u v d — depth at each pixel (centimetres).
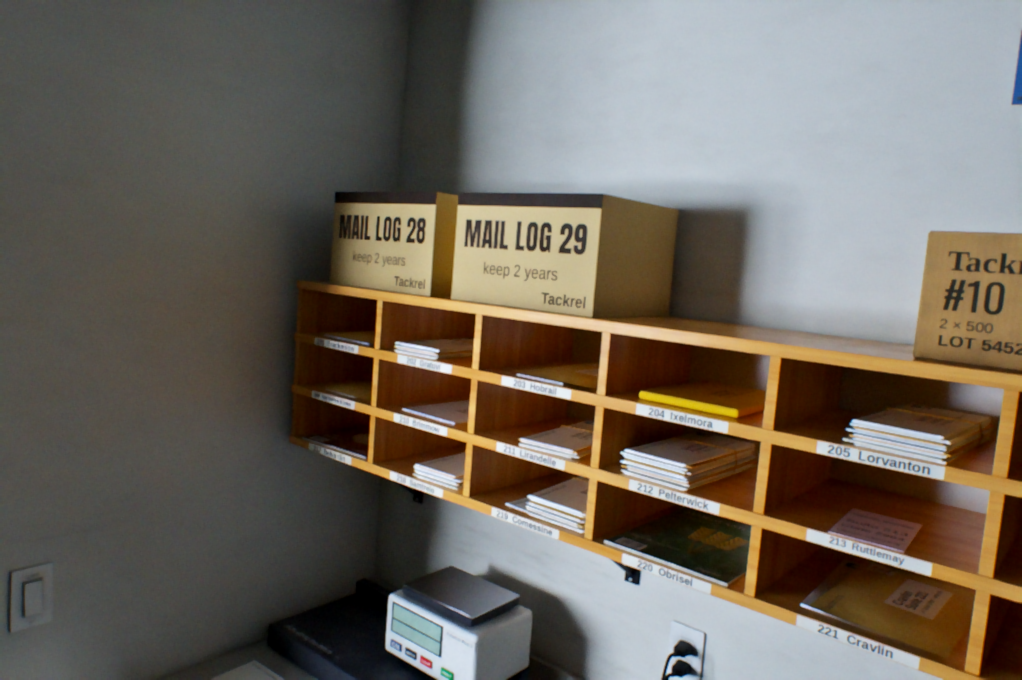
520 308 132.5
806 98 129.0
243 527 170.7
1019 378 84.8
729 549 121.4
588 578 159.6
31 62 128.3
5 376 130.9
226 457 165.4
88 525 144.6
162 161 147.1
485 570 178.0
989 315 89.7
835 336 124.3
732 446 126.6
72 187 135.4
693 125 142.2
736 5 136.4
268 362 170.6
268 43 161.3
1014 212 110.7
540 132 164.8
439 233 146.0
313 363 174.6
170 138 147.8
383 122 187.6
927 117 117.5
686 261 143.7
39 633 140.1
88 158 136.9
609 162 154.0
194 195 152.8
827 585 110.5
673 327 116.1
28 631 138.6
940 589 110.1
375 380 154.8
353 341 163.1
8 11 124.9
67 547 142.1
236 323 163.4
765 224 134.0
